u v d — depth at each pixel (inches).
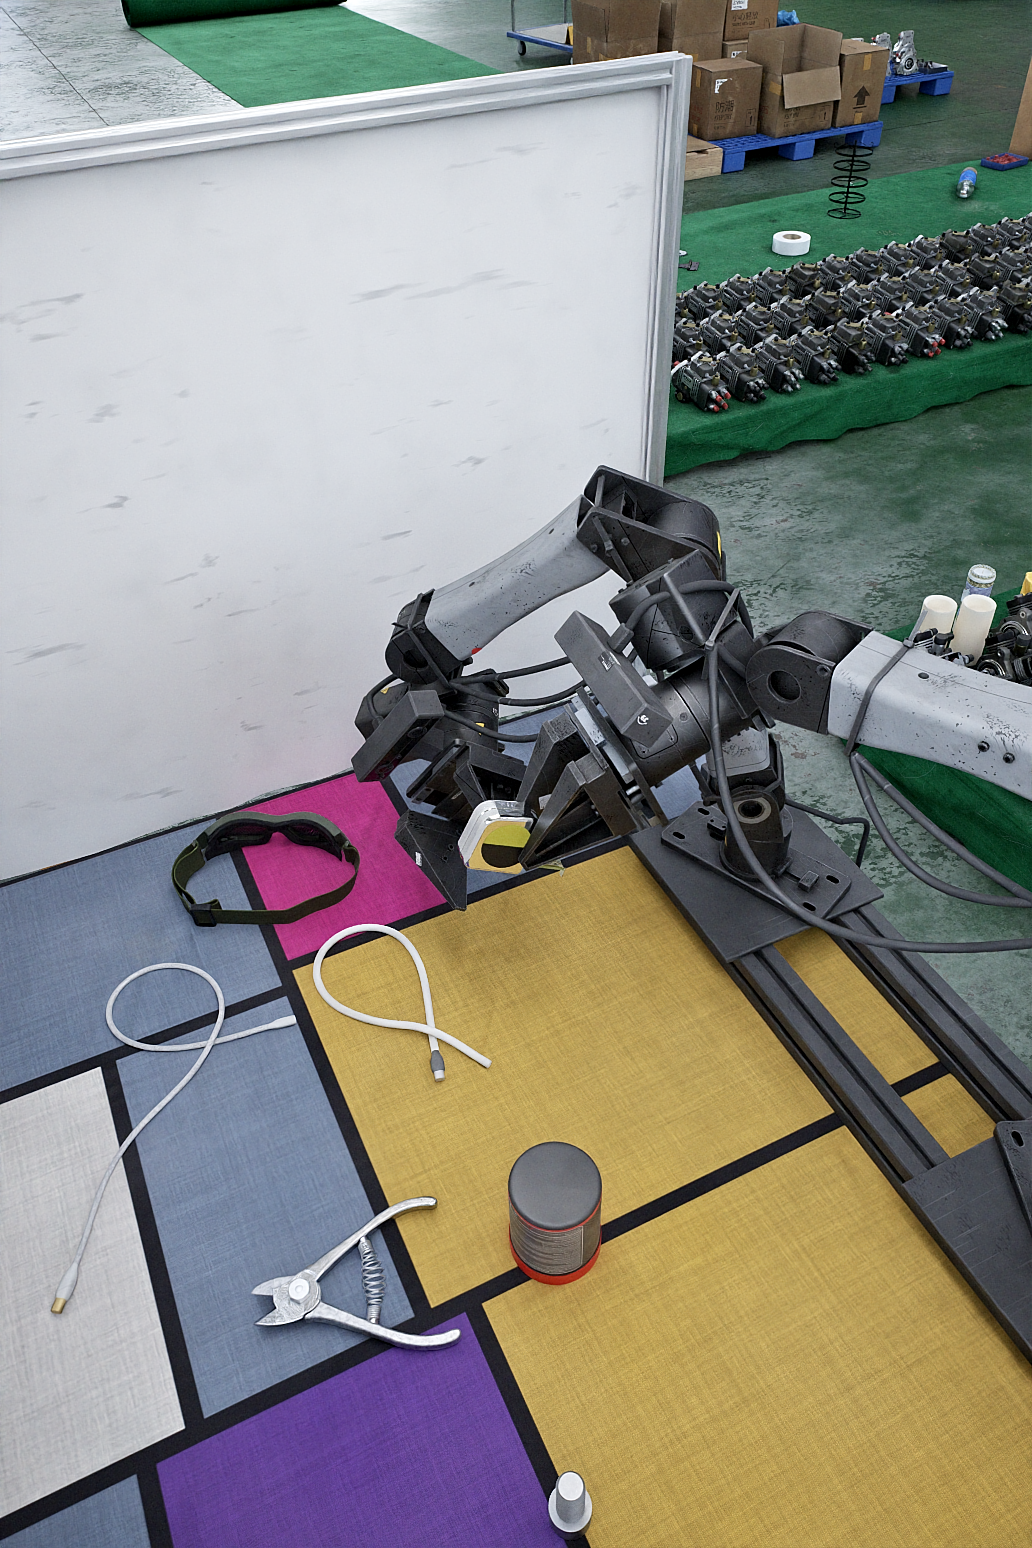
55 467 39.29
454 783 39.93
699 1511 30.86
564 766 32.60
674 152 41.11
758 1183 37.83
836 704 27.87
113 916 47.34
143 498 41.28
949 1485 31.17
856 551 131.38
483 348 43.72
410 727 38.51
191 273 37.48
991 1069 39.01
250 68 344.17
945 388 157.20
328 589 47.25
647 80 39.09
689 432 142.82
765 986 41.86
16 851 48.41
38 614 42.22
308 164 36.94
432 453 45.44
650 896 47.38
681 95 40.09
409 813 41.24
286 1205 37.69
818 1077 40.05
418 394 43.58
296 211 37.65
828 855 46.36
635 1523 30.69
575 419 47.39
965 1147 38.60
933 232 196.82
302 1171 38.58
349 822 51.13
